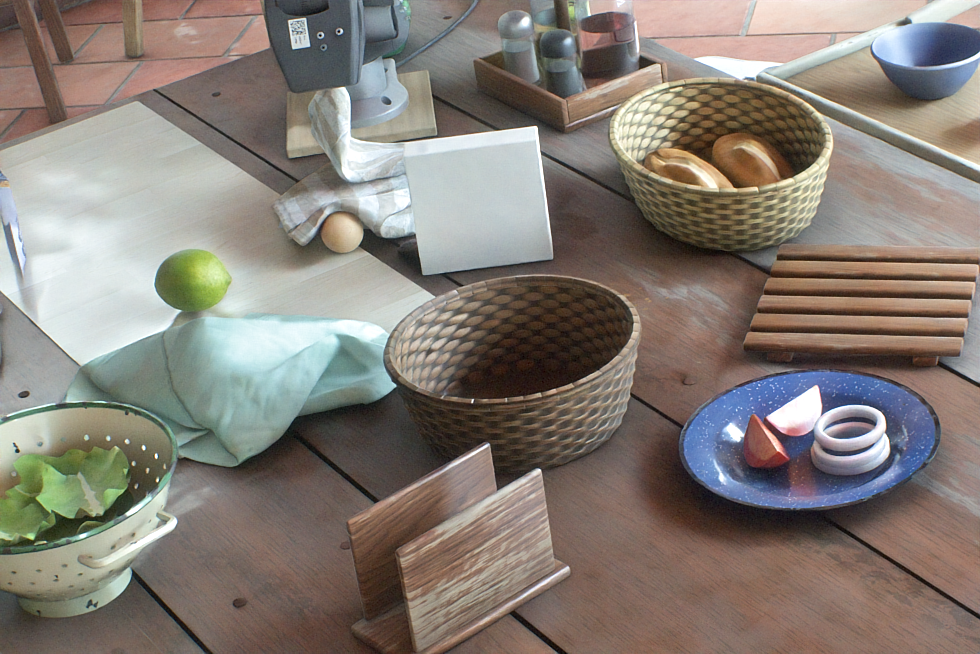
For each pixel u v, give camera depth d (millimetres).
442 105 2442
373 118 2386
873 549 1643
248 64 2621
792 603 1596
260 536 1759
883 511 1680
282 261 2164
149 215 2293
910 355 1849
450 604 1593
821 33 4512
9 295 2178
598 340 1885
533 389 1888
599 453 1800
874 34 2488
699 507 1716
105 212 2314
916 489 1699
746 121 2213
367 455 1842
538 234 2084
